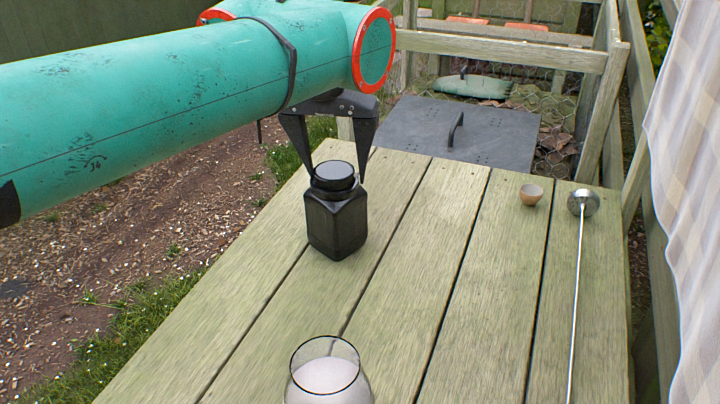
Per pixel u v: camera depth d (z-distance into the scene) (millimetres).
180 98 298
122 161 278
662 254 806
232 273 798
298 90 401
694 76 492
